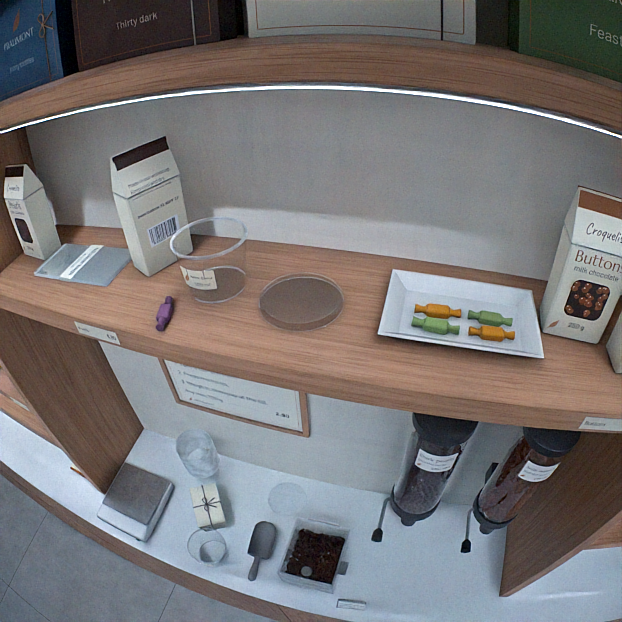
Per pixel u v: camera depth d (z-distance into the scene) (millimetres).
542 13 278
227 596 1117
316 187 581
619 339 397
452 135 478
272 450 1077
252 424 992
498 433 791
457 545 915
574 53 291
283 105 517
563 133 422
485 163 486
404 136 499
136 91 297
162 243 590
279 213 625
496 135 458
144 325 514
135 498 1009
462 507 1006
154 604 1413
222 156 590
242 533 987
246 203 630
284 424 960
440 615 759
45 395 822
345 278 574
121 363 1046
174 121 572
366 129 508
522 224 518
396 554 919
